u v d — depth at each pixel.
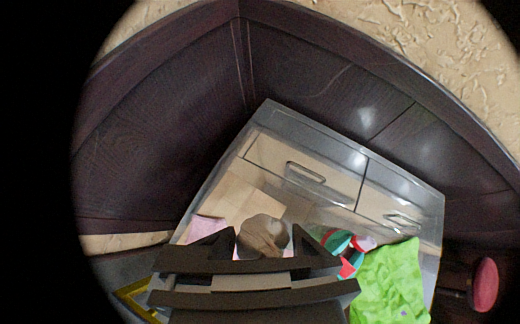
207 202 0.301
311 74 0.330
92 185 0.134
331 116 0.426
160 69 0.176
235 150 0.359
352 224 0.362
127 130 0.168
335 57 0.273
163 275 0.060
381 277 0.314
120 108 0.144
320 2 0.198
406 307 0.288
